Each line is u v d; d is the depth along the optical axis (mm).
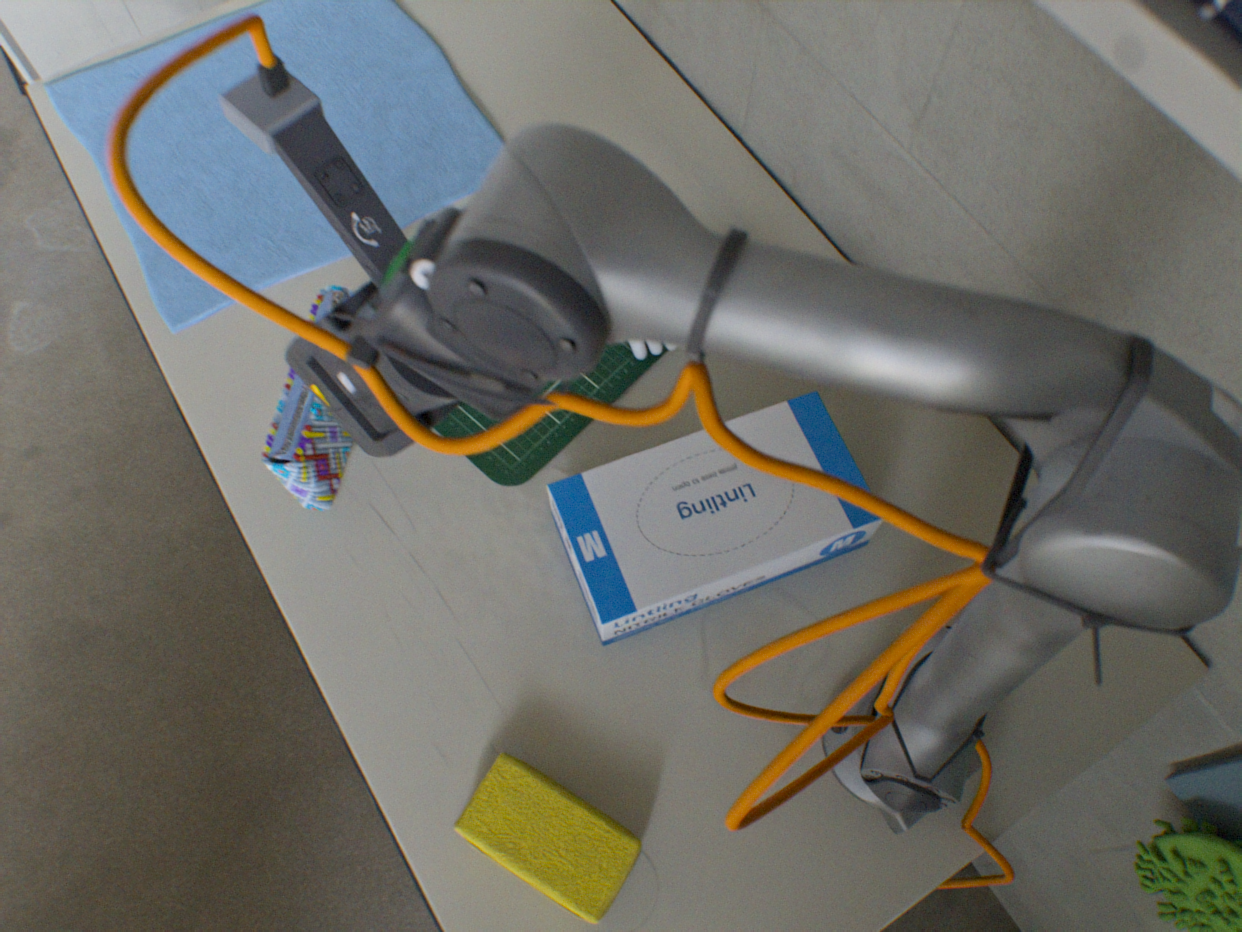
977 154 714
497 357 339
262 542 801
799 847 703
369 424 536
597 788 720
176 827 1508
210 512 1737
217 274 366
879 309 289
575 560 740
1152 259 622
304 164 464
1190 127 287
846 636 771
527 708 745
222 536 1718
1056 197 667
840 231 927
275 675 1613
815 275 296
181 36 1047
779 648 435
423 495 821
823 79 829
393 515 813
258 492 821
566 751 731
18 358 1873
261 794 1531
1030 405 291
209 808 1521
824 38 800
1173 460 301
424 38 1047
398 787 719
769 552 732
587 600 758
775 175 979
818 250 935
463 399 398
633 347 835
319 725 1578
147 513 1735
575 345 314
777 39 858
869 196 858
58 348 1883
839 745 719
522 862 664
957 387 286
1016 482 364
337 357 501
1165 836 852
